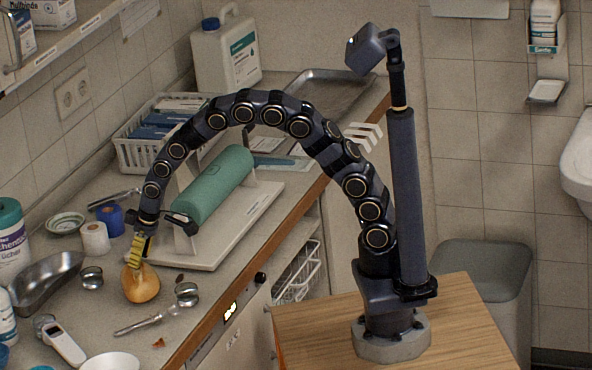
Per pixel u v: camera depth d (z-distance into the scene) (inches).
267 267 130.09
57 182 133.89
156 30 149.66
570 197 151.48
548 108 147.79
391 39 99.54
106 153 141.21
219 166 124.42
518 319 149.03
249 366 123.08
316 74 155.34
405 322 112.94
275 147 139.36
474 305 119.22
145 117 148.08
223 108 106.59
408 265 107.18
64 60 133.42
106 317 114.34
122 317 114.06
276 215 127.14
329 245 139.39
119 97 143.56
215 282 117.50
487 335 114.78
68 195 135.14
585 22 141.80
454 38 148.42
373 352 112.78
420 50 151.03
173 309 114.30
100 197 134.78
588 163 139.32
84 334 112.30
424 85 152.75
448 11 144.42
